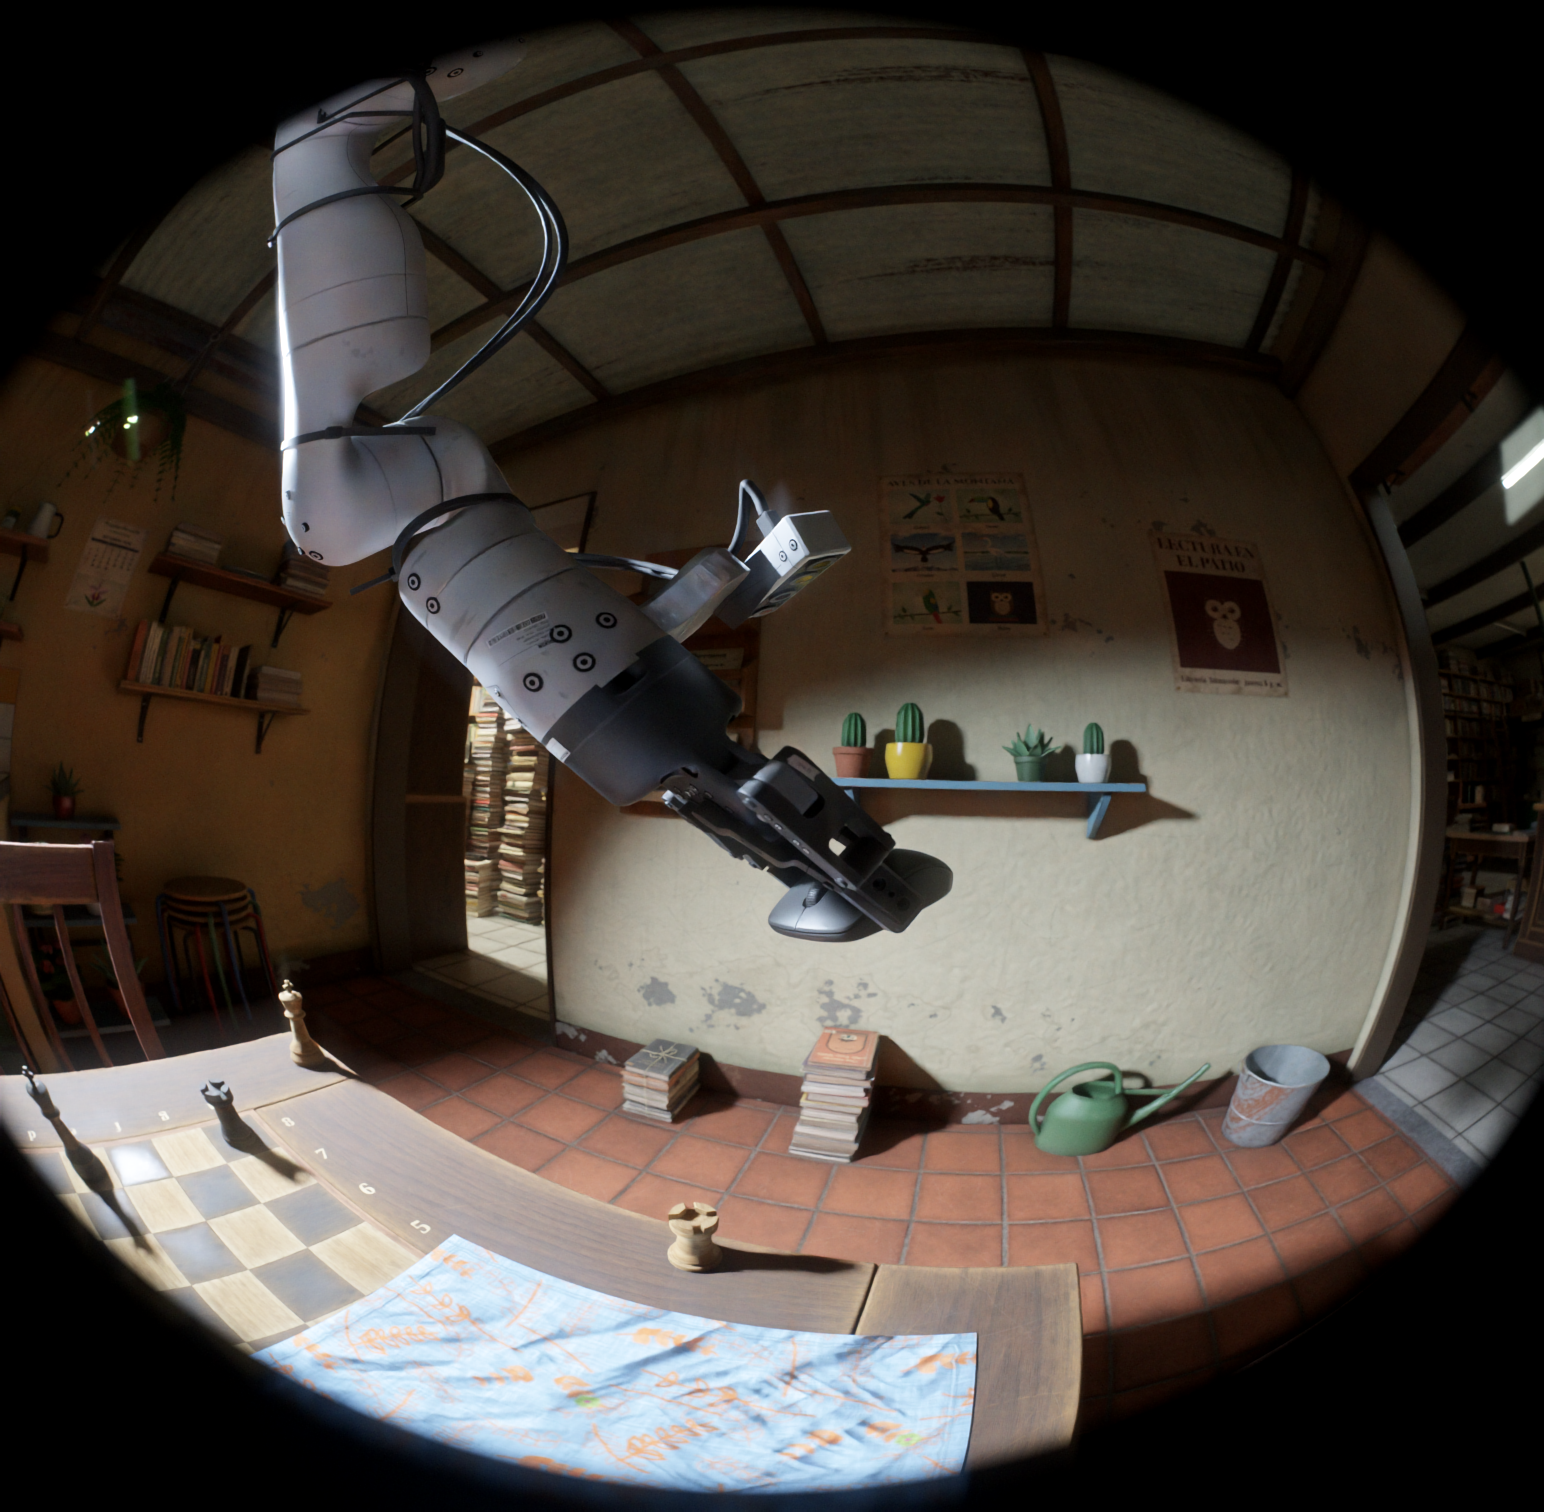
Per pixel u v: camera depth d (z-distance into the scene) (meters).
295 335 0.096
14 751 0.428
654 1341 0.093
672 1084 1.129
